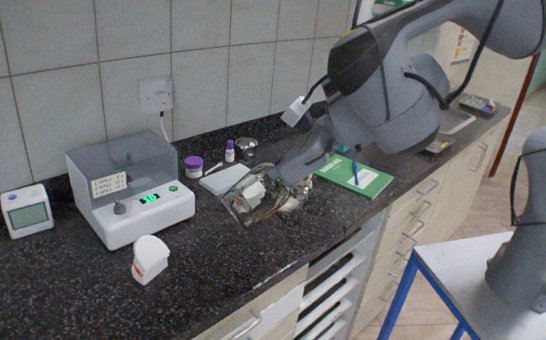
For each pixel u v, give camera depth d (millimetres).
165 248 701
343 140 577
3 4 649
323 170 1123
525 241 754
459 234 2363
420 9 436
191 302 656
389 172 1160
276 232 856
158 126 1030
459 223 2239
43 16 710
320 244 831
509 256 796
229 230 848
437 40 2144
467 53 2656
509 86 2808
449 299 821
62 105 815
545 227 712
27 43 709
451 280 853
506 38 453
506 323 740
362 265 1270
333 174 1106
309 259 816
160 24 908
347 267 1192
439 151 1285
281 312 875
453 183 1642
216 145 1206
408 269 979
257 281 717
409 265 975
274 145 1261
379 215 1161
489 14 437
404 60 441
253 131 1304
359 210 961
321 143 573
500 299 802
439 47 2224
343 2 1379
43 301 615
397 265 1494
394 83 435
